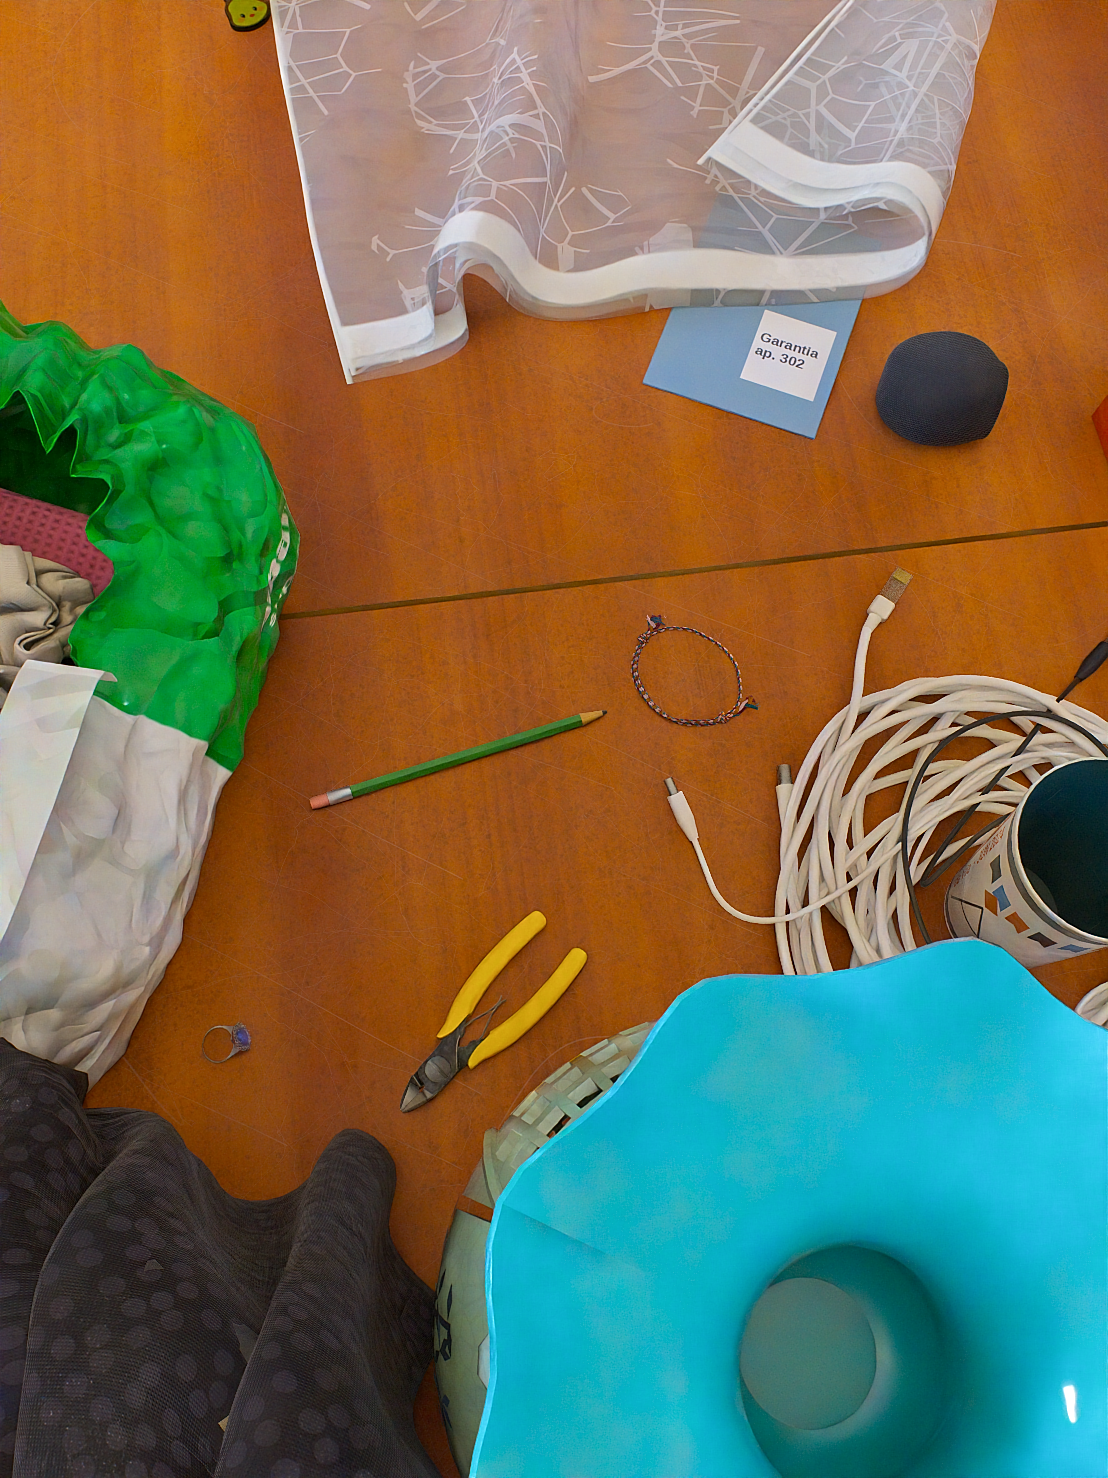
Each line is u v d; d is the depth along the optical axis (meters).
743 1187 0.330
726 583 0.800
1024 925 0.631
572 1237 0.314
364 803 0.748
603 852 0.742
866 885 0.720
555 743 0.763
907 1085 0.334
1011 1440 0.336
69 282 0.857
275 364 0.842
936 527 0.818
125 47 0.923
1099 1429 0.320
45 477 0.808
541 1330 0.300
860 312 0.869
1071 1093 0.331
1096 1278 0.327
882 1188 0.339
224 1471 0.408
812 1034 0.337
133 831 0.614
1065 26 0.957
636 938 0.727
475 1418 0.464
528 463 0.824
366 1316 0.510
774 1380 0.413
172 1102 0.691
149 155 0.893
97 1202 0.496
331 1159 0.612
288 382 0.838
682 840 0.746
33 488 0.805
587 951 0.724
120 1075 0.694
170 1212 0.506
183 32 0.930
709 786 0.757
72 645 0.631
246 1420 0.416
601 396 0.841
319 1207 0.554
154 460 0.663
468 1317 0.474
